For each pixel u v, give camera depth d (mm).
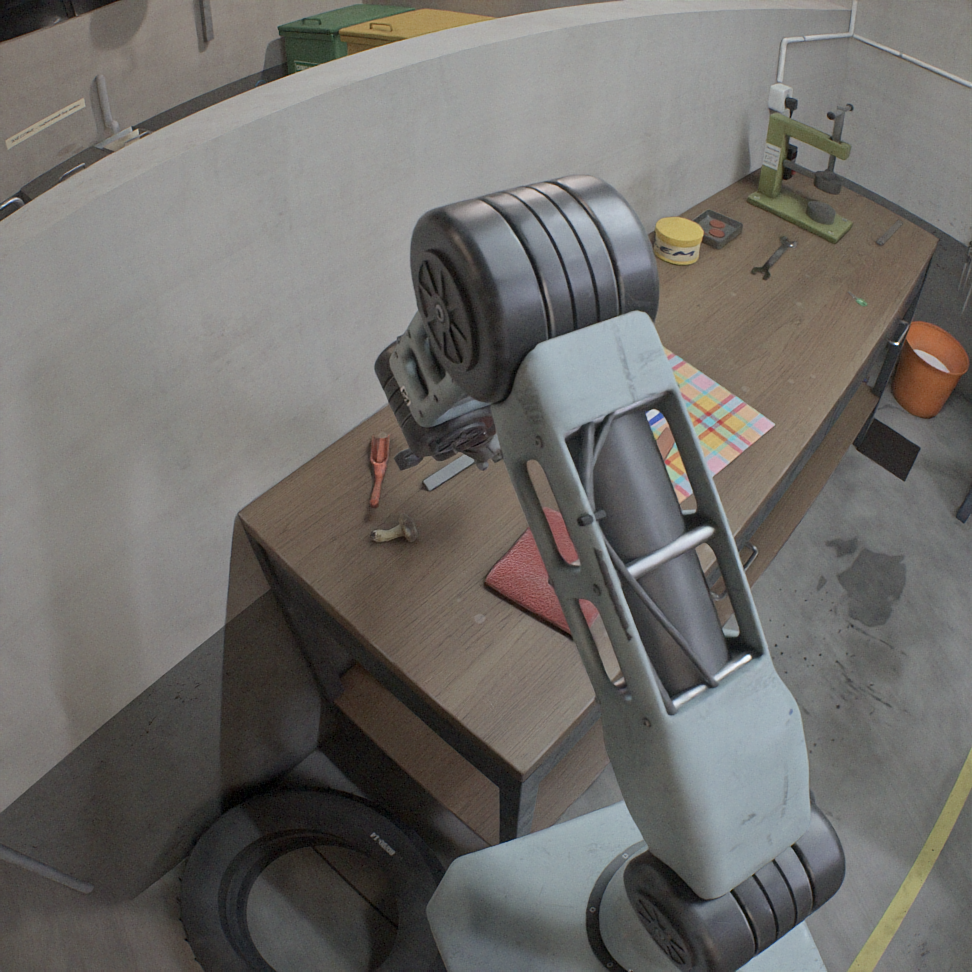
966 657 1602
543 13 979
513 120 948
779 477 985
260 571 1070
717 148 1461
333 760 1516
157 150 629
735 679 336
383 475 988
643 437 340
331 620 940
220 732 1205
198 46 2669
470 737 774
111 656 897
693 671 340
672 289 1283
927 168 1864
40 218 558
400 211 896
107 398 705
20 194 2410
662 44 1089
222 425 863
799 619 1725
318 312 888
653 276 327
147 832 1171
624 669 333
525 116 961
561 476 320
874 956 1110
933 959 1079
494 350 311
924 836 1290
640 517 335
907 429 2169
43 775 871
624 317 327
